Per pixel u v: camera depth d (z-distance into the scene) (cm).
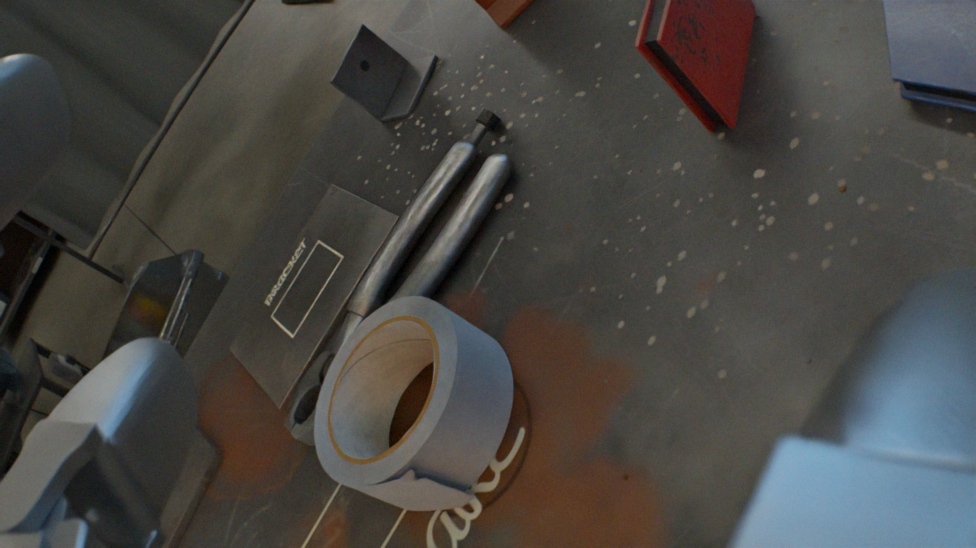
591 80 54.1
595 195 48.7
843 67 40.9
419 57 71.4
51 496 11.0
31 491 10.8
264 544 53.6
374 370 49.6
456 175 57.4
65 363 259.5
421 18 75.1
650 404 39.3
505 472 43.2
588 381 42.5
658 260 43.2
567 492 40.0
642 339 41.5
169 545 60.4
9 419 253.3
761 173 41.2
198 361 72.3
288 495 54.4
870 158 37.4
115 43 324.7
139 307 232.1
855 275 35.2
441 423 41.3
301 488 53.8
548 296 47.3
